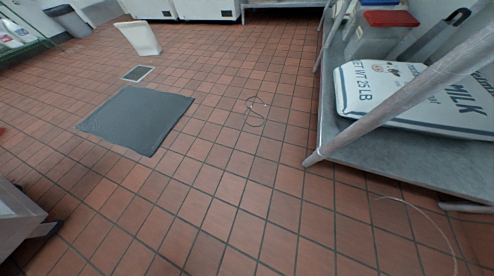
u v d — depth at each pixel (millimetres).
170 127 863
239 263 476
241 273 461
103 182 704
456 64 155
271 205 568
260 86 1024
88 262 520
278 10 1971
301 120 804
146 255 514
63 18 1931
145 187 666
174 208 599
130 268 497
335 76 625
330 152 428
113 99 1108
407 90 202
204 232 537
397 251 454
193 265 485
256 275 455
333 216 525
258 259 477
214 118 884
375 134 498
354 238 483
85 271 505
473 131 392
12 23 1597
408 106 212
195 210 586
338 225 508
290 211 549
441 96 413
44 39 1840
